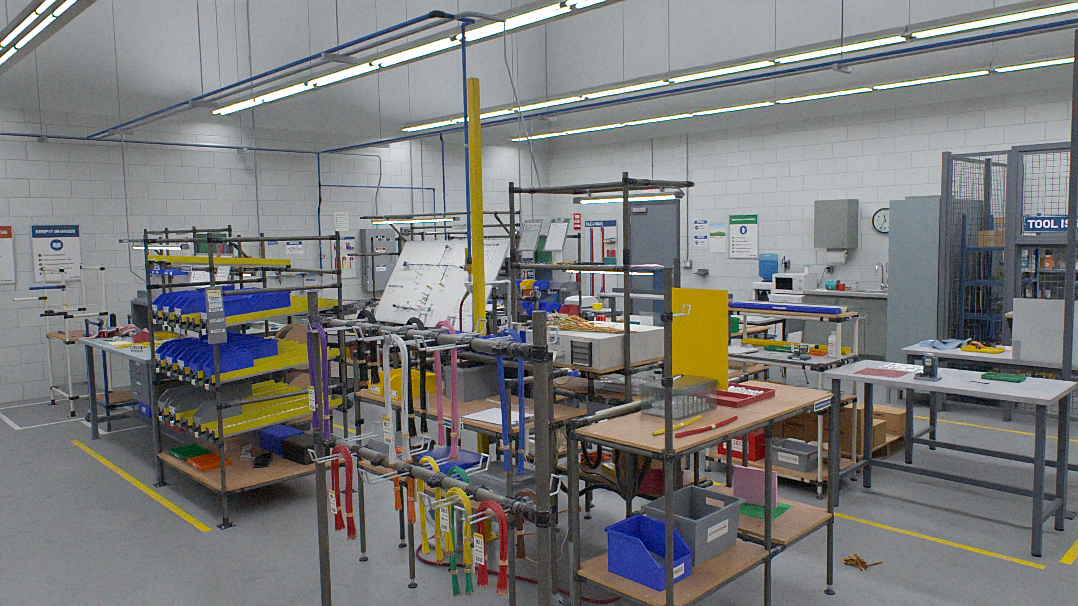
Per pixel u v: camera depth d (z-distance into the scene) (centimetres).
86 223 893.0
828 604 360.5
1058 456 438.2
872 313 948.5
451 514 184.4
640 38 1250.6
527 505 157.1
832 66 545.0
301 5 1071.3
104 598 381.1
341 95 1120.2
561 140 1392.7
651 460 390.9
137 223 930.8
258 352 512.3
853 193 1013.1
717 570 307.9
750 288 1131.9
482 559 159.5
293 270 562.8
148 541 451.7
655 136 1243.6
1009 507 478.0
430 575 399.4
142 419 670.5
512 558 329.6
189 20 969.1
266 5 1036.8
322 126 1101.7
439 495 188.6
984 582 379.3
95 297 903.0
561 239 710.8
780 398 353.0
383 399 391.3
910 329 739.1
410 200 1202.1
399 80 1187.4
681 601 283.0
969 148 910.8
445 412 359.5
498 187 1326.2
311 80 765.8
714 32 1152.5
